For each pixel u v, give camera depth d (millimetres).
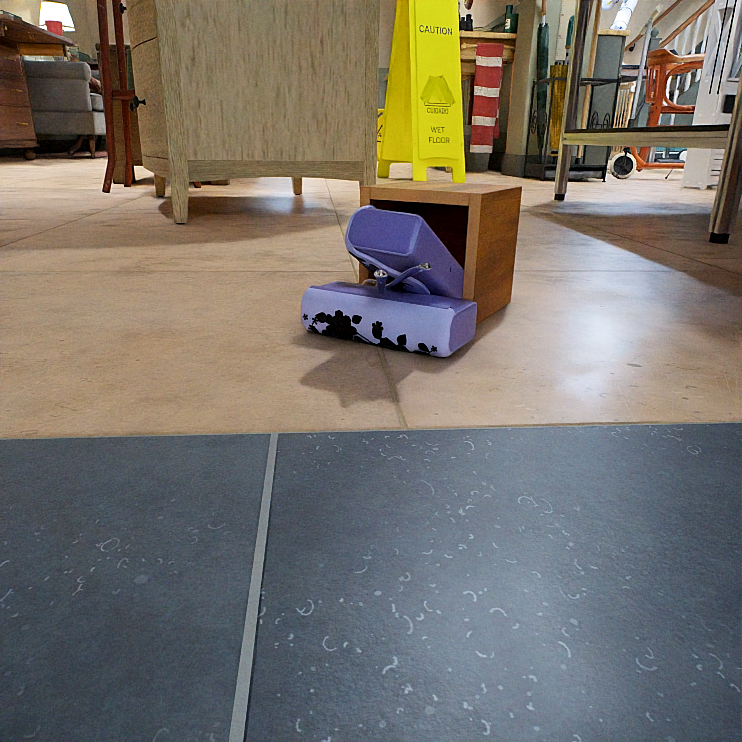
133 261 980
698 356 593
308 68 1373
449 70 2804
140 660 238
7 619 257
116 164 2439
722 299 815
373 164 1498
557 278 920
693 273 976
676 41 6487
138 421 436
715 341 640
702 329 680
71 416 441
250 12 1295
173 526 320
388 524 325
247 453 395
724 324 701
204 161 1359
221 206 1763
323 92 1401
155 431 421
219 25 1283
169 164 1336
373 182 1513
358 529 320
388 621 260
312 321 622
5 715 214
